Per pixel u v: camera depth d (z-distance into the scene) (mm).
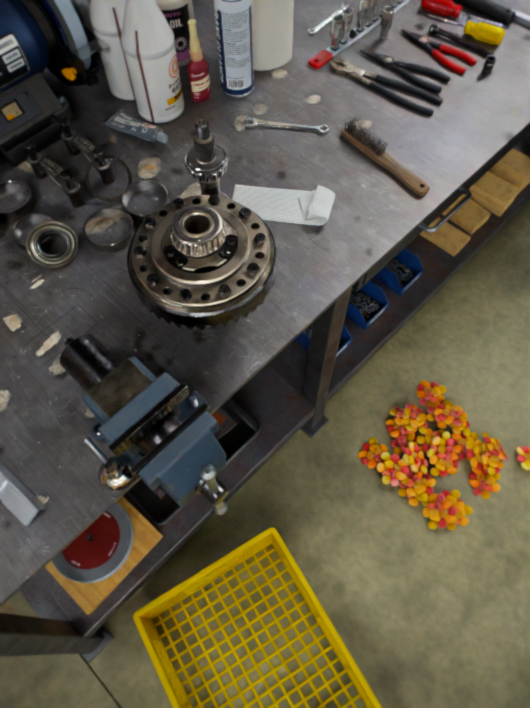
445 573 1547
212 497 667
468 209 1847
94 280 919
